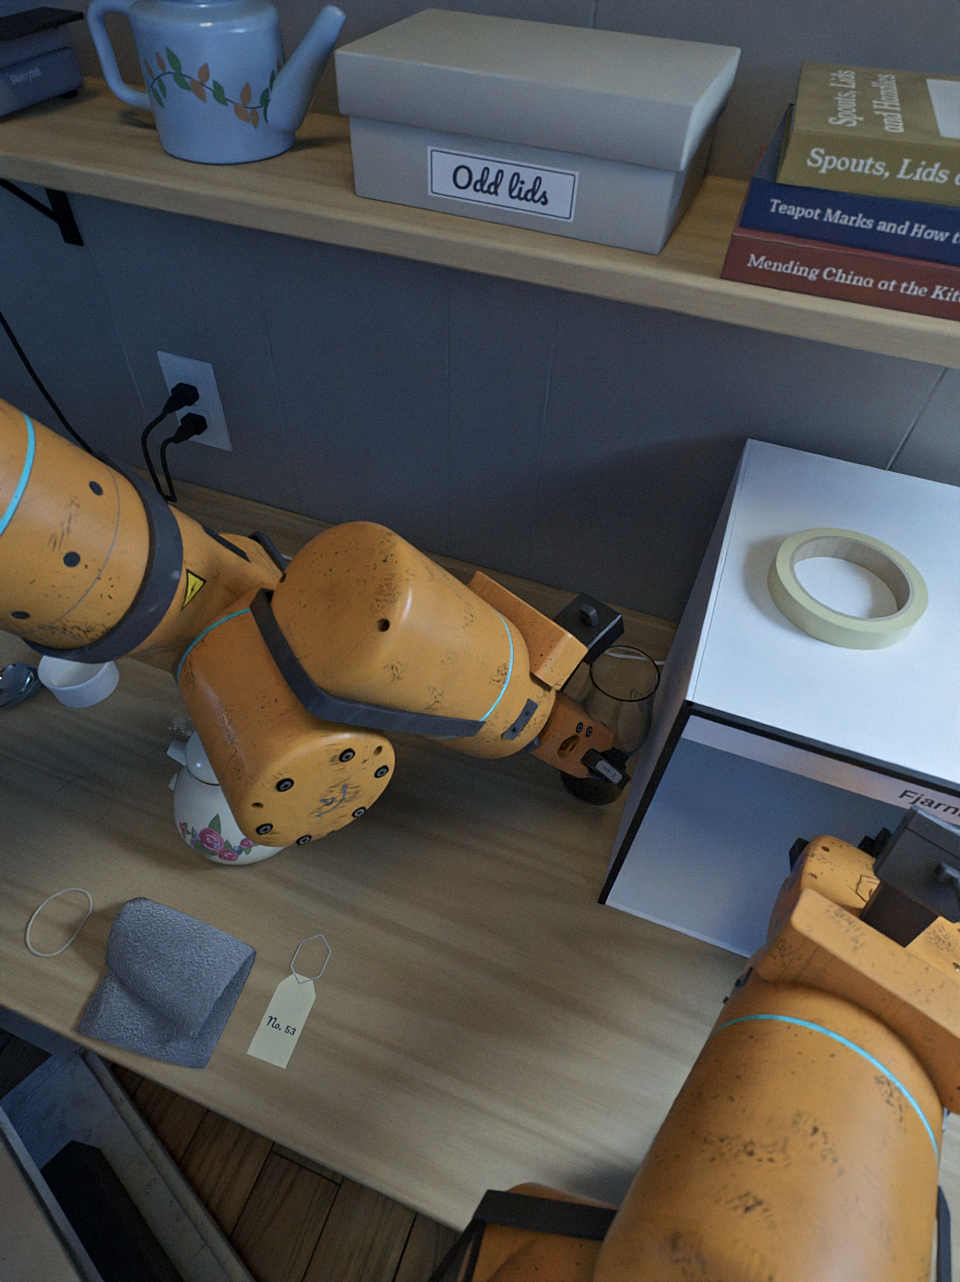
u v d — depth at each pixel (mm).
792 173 372
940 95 399
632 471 722
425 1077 596
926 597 485
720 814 750
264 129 499
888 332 391
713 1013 633
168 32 450
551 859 719
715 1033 337
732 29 463
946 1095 311
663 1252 235
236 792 404
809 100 388
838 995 328
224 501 956
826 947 327
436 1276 338
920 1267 247
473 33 451
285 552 983
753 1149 258
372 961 653
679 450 687
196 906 679
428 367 721
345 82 426
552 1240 351
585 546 813
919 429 595
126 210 716
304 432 842
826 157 363
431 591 386
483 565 893
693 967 657
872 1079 291
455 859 716
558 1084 596
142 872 699
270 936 664
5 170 519
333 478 878
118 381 892
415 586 373
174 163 505
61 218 736
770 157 401
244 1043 608
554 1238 352
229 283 733
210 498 961
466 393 726
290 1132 569
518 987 642
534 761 789
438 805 753
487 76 396
